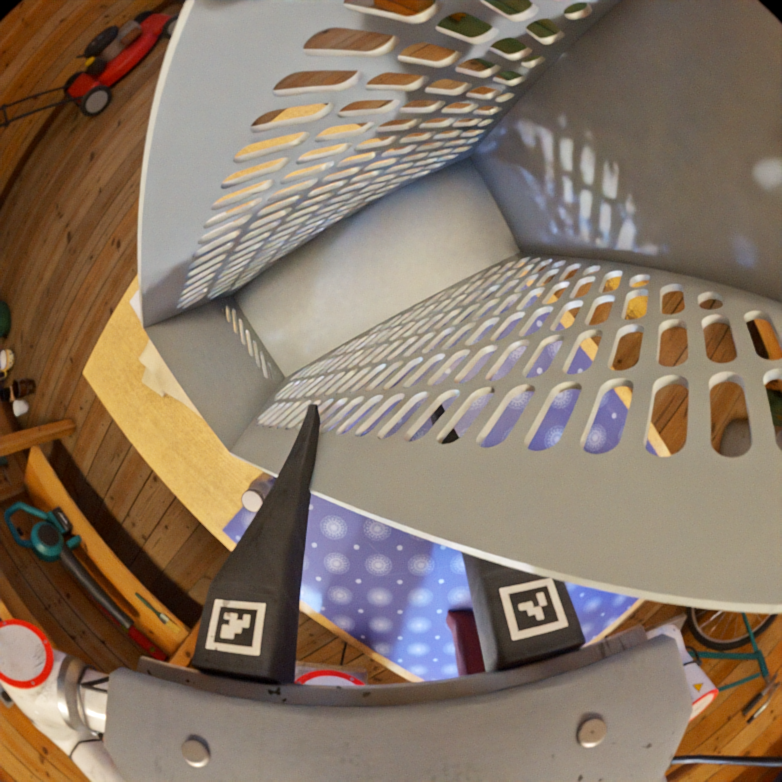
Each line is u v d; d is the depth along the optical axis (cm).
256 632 6.1
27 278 110.8
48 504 98.2
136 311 44.7
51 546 81.0
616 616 48.2
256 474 47.0
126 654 96.7
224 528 48.3
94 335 113.0
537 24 55.4
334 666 51.1
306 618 124.6
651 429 43.9
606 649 5.4
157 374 45.0
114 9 53.4
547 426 44.3
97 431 118.5
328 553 47.9
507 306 42.5
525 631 5.9
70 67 70.2
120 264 108.7
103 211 105.6
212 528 48.7
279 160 41.1
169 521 121.7
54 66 57.8
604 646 5.5
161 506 121.0
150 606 99.4
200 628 6.1
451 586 47.9
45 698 14.0
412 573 47.8
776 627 63.3
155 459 47.6
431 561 47.5
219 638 5.9
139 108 97.7
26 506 82.4
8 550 77.1
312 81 96.4
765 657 57.6
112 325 45.1
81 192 104.2
